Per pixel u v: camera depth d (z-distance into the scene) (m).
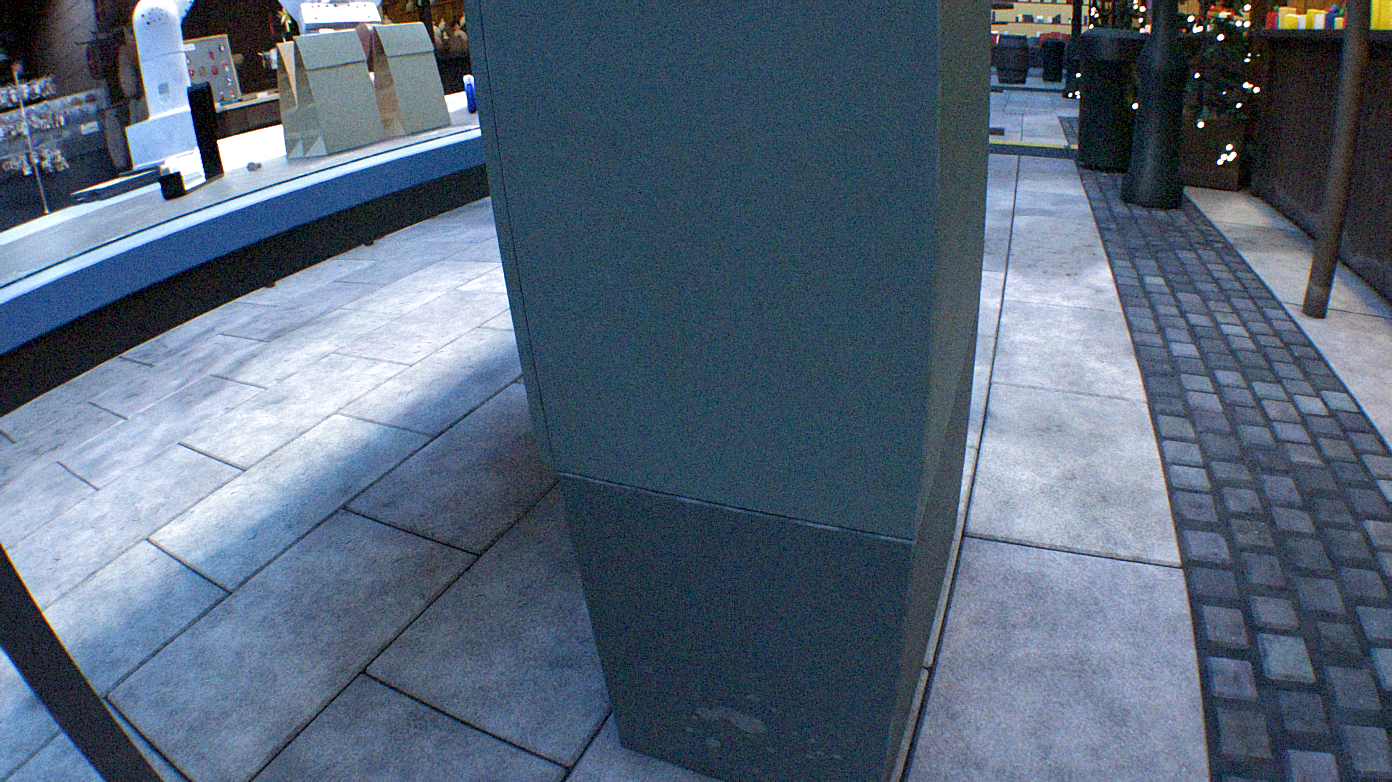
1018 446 1.402
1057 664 0.897
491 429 1.620
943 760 0.787
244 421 1.741
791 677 0.656
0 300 0.309
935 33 0.376
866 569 0.563
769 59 0.421
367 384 1.899
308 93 0.715
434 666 0.974
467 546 1.233
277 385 1.944
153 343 2.436
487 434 1.600
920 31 0.379
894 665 0.597
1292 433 1.333
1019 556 1.107
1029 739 0.795
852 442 0.517
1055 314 2.020
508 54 0.489
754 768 0.751
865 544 0.552
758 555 0.602
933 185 0.416
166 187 0.594
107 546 1.234
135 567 1.174
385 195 0.607
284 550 1.234
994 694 0.867
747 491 0.576
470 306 2.431
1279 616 0.892
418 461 1.509
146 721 0.837
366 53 0.963
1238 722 0.748
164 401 1.907
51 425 1.809
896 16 0.380
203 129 0.698
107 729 0.385
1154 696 0.817
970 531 1.178
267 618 1.060
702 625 0.672
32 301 0.327
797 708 0.673
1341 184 1.695
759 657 0.660
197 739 0.821
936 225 0.426
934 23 0.374
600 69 0.467
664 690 0.746
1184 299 2.087
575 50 0.468
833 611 0.597
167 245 0.413
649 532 0.643
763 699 0.687
